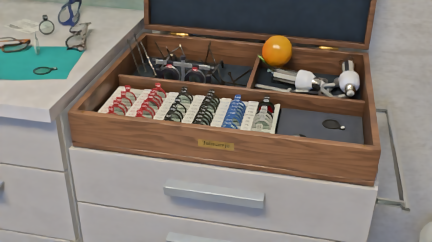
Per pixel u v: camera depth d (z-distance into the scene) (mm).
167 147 980
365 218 964
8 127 1004
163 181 1019
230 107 1077
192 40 1341
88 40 1236
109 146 1008
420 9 1299
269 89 1214
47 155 1020
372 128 955
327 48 1293
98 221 1112
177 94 1153
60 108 981
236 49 1329
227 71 1315
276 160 945
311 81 1197
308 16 1293
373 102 1045
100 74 1151
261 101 1103
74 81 1039
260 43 1317
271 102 1099
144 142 985
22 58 1133
